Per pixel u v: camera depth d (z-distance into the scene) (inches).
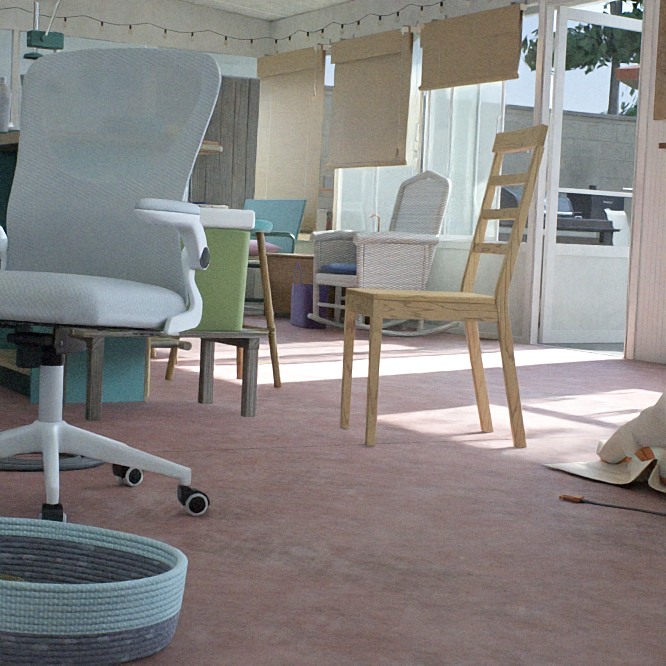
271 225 220.79
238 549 106.62
